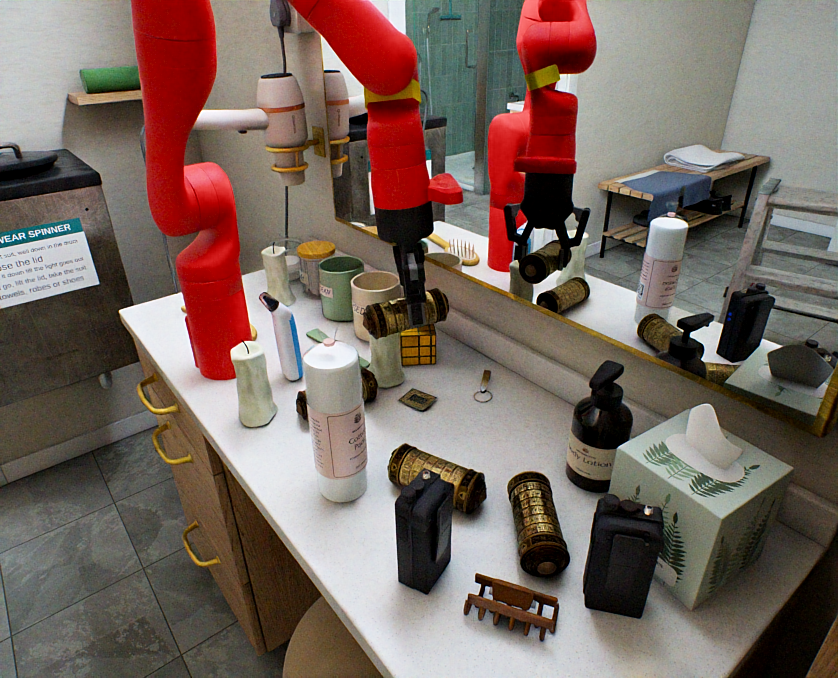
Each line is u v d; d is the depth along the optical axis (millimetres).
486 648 522
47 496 1760
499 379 908
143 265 1839
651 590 570
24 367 1378
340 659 829
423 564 551
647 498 558
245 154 1545
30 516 1690
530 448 762
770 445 638
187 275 840
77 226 1338
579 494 687
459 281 988
